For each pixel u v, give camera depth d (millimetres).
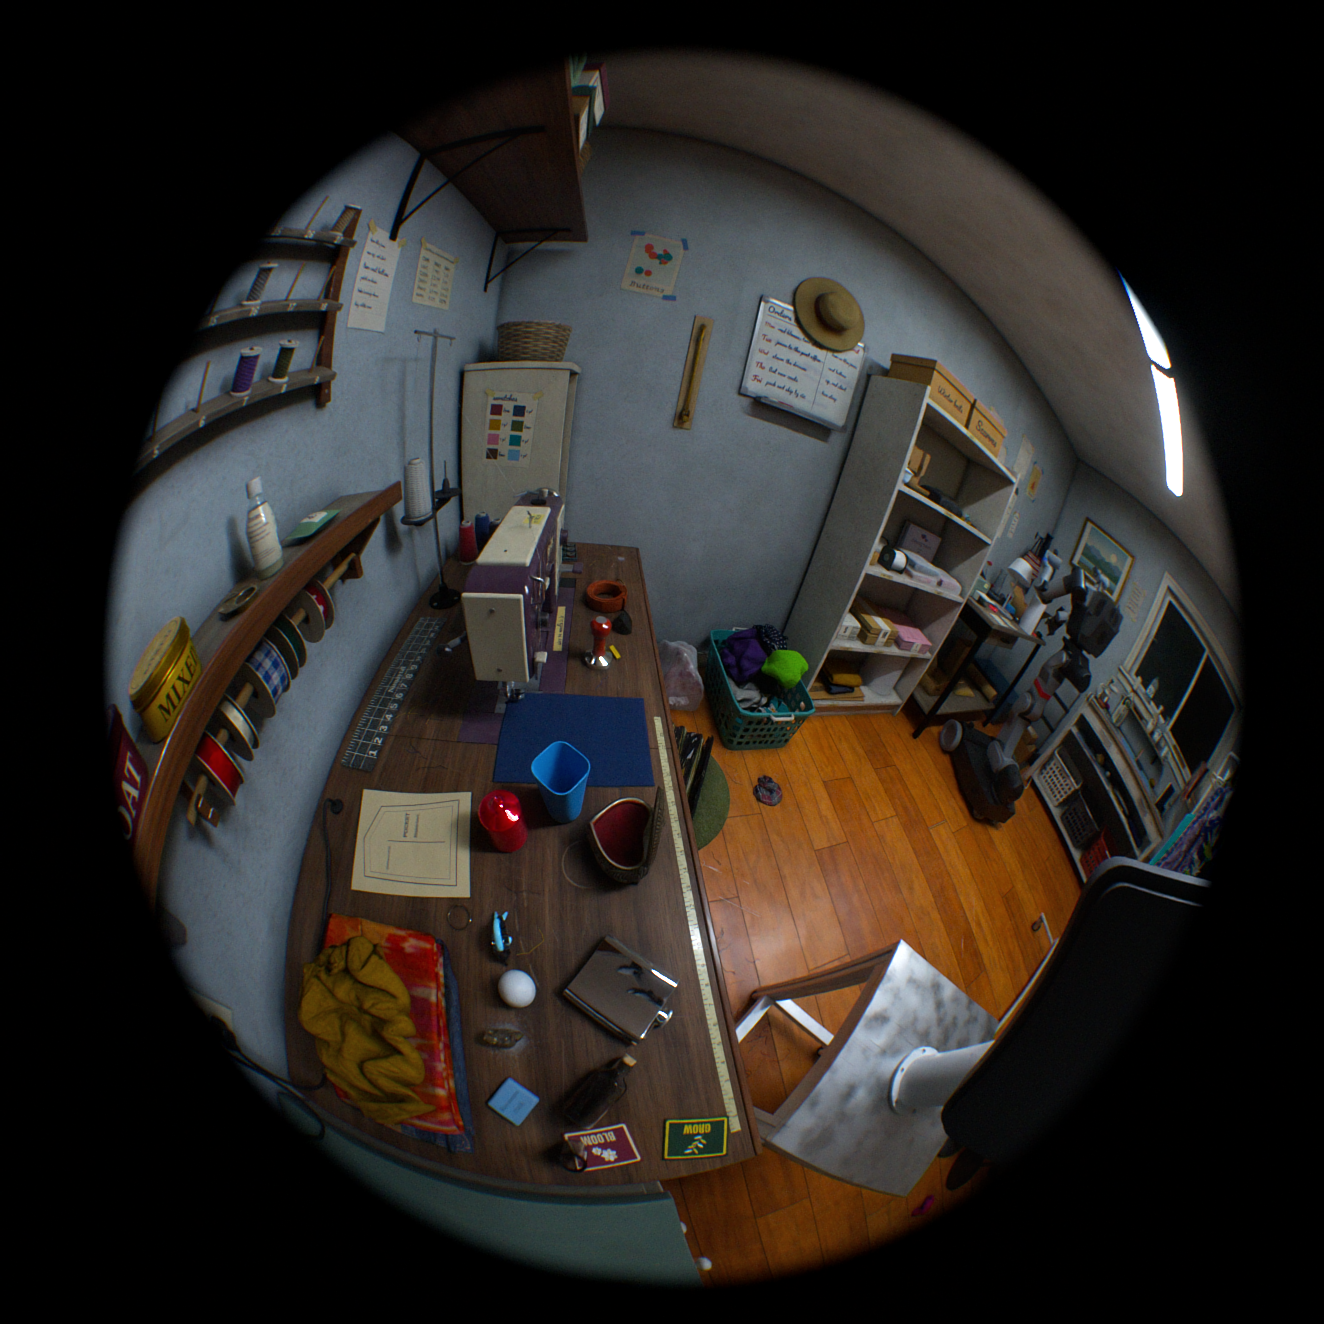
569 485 1295
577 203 403
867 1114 198
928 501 1132
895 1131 155
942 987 349
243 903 120
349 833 332
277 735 268
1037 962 754
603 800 499
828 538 1519
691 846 473
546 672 663
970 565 1455
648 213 630
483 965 289
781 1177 310
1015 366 943
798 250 751
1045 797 1590
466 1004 246
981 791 1464
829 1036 648
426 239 255
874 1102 212
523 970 301
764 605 1835
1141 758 841
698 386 1124
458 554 934
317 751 365
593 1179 112
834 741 1784
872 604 1780
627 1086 222
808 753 1688
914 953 408
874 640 1617
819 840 1331
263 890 168
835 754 1715
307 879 251
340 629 439
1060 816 1441
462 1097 148
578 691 646
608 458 1258
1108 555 1185
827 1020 777
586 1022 274
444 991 227
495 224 433
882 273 774
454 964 277
